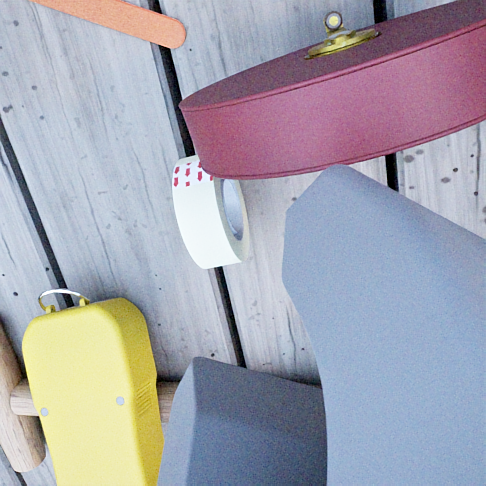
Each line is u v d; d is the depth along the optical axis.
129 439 0.269
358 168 0.251
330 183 0.100
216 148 0.152
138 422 0.274
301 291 0.087
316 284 0.083
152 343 0.318
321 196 0.101
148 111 0.252
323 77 0.121
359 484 0.057
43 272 0.305
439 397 0.052
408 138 0.126
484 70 0.123
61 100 0.256
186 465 0.099
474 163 0.242
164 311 0.305
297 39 0.228
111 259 0.294
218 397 0.119
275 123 0.132
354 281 0.073
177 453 0.108
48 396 0.280
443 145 0.240
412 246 0.066
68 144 0.266
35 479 0.393
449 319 0.055
